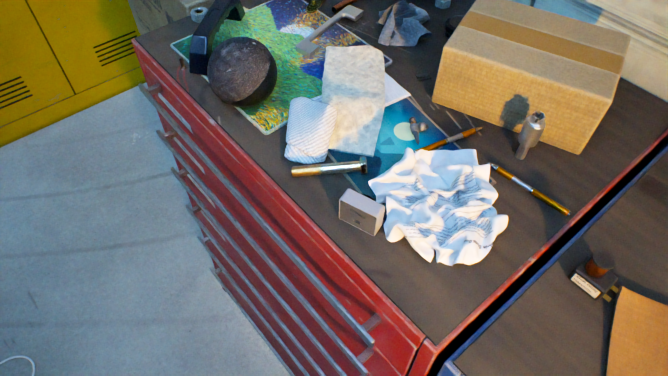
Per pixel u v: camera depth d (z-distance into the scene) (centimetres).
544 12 70.5
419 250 55.1
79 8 179.8
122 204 176.3
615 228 59.2
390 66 78.1
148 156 190.8
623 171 65.4
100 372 139.4
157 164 188.3
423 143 67.2
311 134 64.0
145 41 81.4
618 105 73.0
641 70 75.0
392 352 59.9
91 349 143.5
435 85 70.4
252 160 65.8
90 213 173.6
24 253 163.2
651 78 74.5
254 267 85.1
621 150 67.3
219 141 72.4
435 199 59.6
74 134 197.7
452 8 88.8
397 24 83.9
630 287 54.3
